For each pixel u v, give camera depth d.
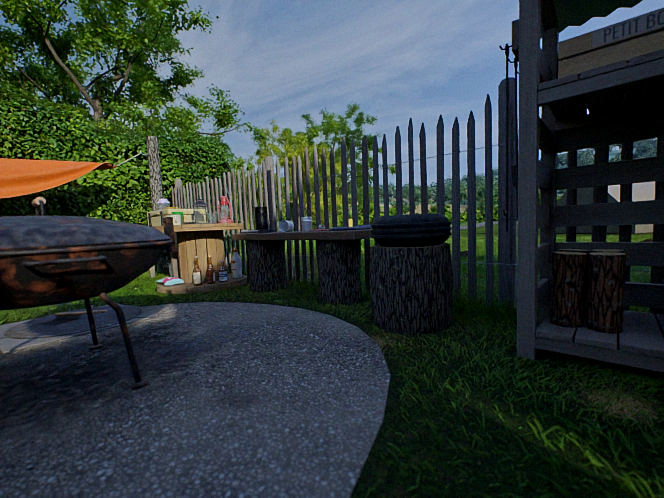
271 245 2.302
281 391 0.883
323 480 0.566
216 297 2.156
